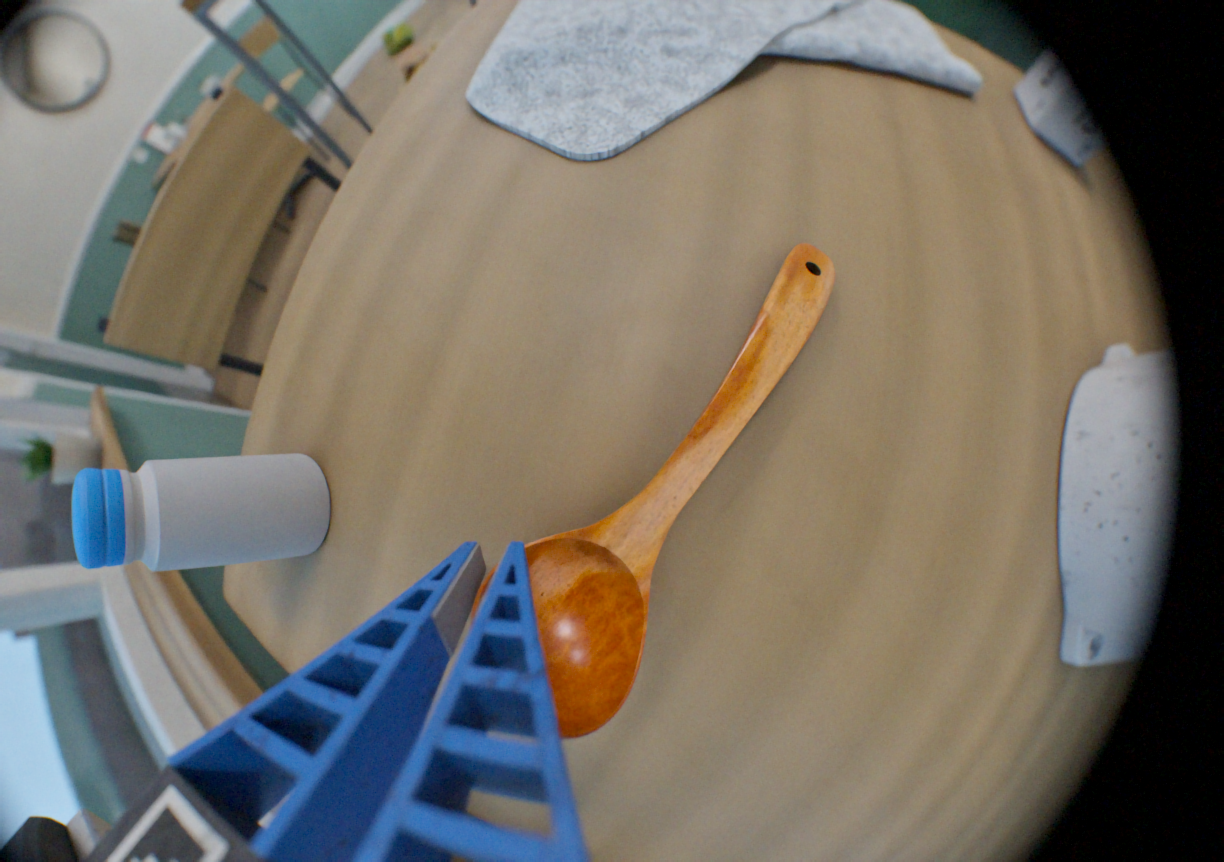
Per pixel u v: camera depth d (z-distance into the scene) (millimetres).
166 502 80
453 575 77
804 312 79
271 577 167
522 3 150
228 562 108
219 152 235
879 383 81
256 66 320
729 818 79
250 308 1484
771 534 91
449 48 171
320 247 178
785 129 93
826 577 83
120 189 780
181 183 216
